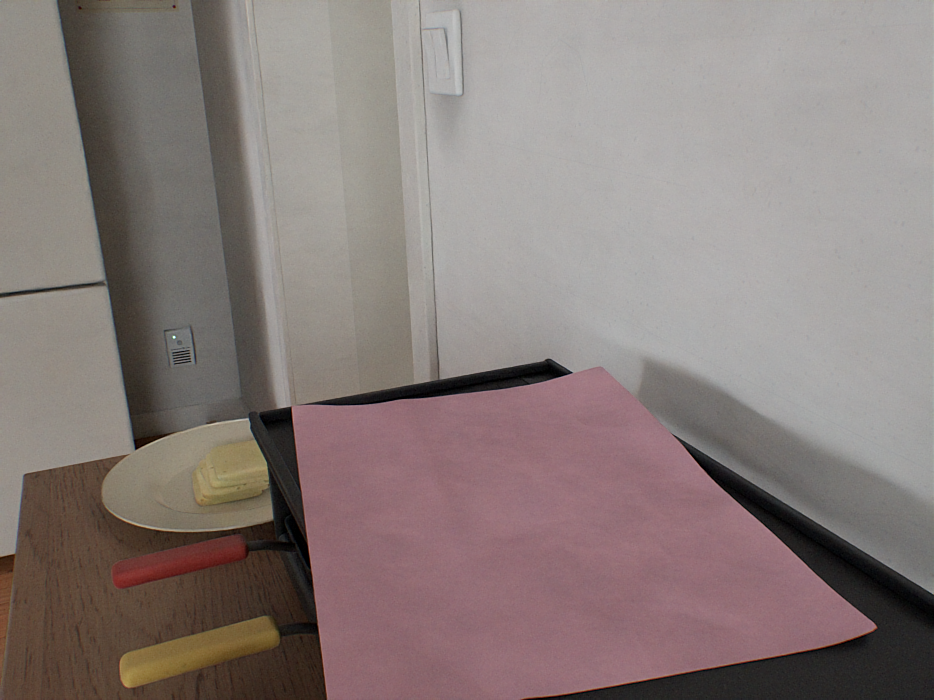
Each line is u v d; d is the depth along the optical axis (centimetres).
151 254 278.9
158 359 288.5
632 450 51.5
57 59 193.7
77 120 198.7
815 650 34.9
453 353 106.2
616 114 66.3
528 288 84.6
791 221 51.5
